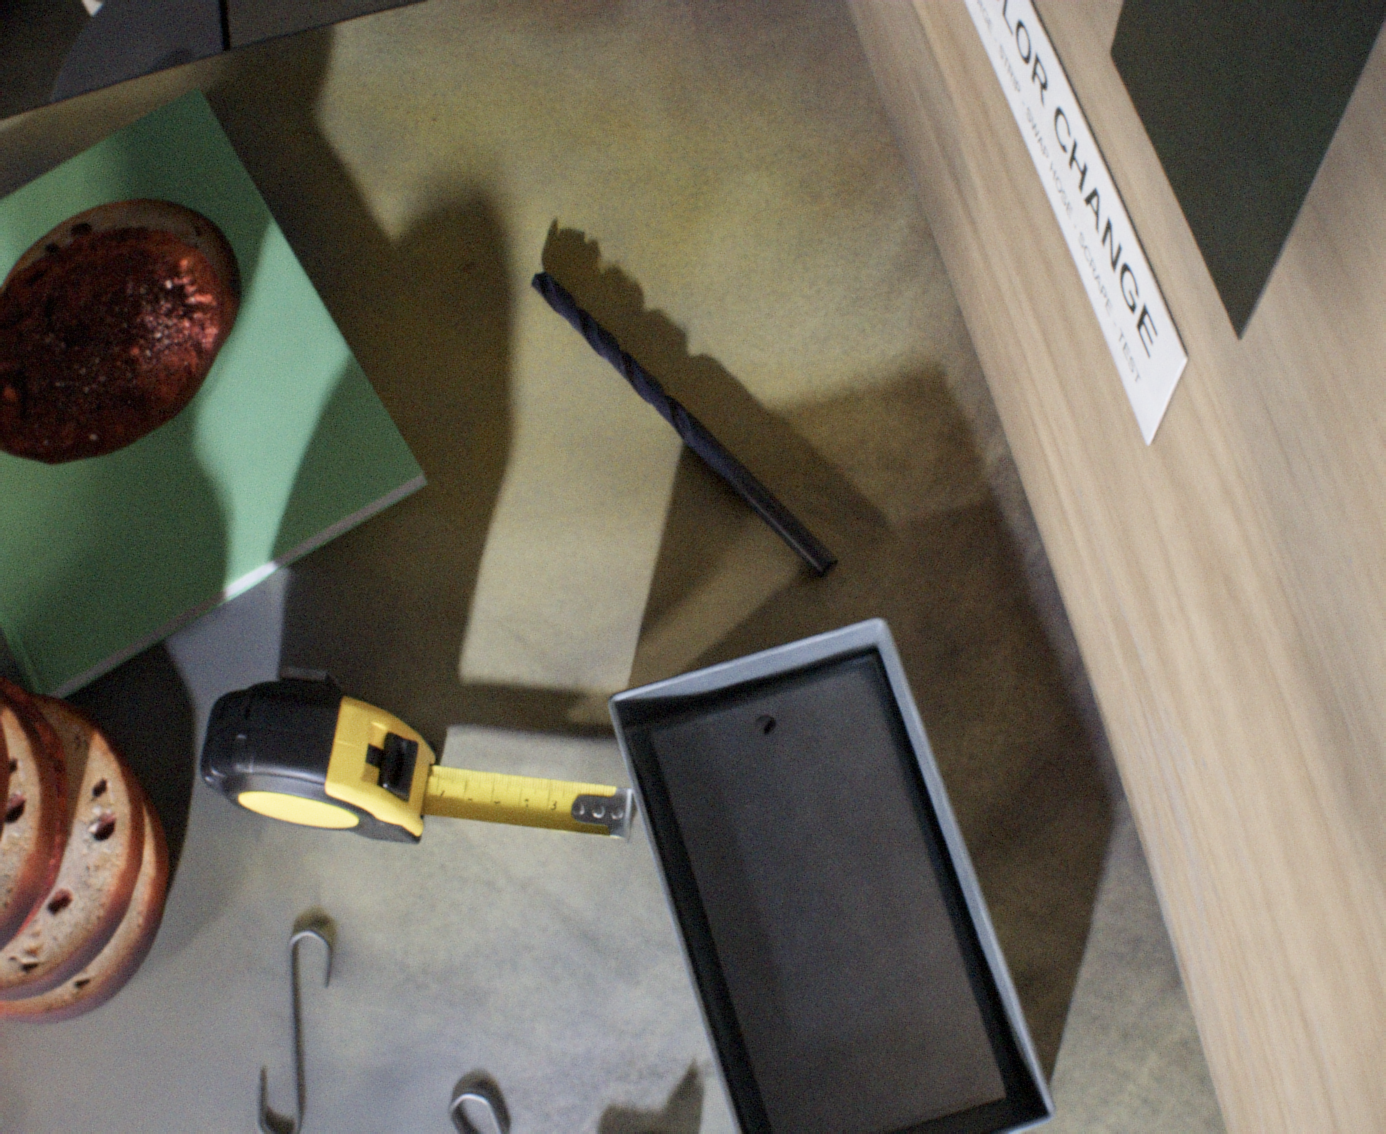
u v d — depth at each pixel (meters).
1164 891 0.550
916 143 0.653
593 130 0.699
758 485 0.622
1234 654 0.433
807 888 0.557
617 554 0.626
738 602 0.616
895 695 0.586
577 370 0.656
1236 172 0.303
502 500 0.637
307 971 0.572
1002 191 0.548
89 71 1.209
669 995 0.563
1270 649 0.405
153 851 0.574
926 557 0.619
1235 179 0.304
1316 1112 0.435
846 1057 0.535
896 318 0.657
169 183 0.682
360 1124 0.551
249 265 0.663
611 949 0.570
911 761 0.587
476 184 0.693
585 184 0.689
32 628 0.607
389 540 0.633
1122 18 0.338
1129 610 0.521
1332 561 0.355
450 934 0.575
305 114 0.714
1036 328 0.550
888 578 0.616
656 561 0.623
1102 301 0.469
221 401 0.639
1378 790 0.355
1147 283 0.427
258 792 0.536
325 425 0.632
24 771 0.505
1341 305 0.320
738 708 0.582
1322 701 0.378
